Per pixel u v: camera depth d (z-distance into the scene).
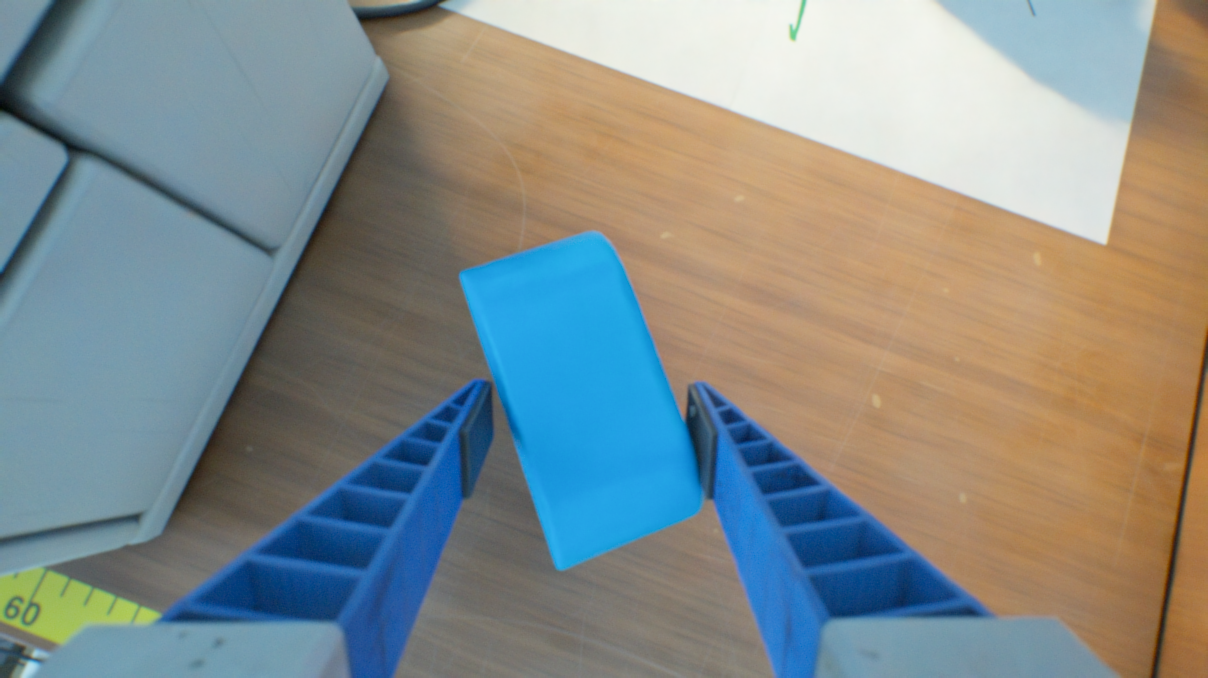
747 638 0.228
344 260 0.249
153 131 0.155
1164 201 0.272
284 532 0.085
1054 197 0.269
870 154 0.269
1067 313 0.259
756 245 0.259
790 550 0.083
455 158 0.260
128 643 0.060
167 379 0.193
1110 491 0.245
